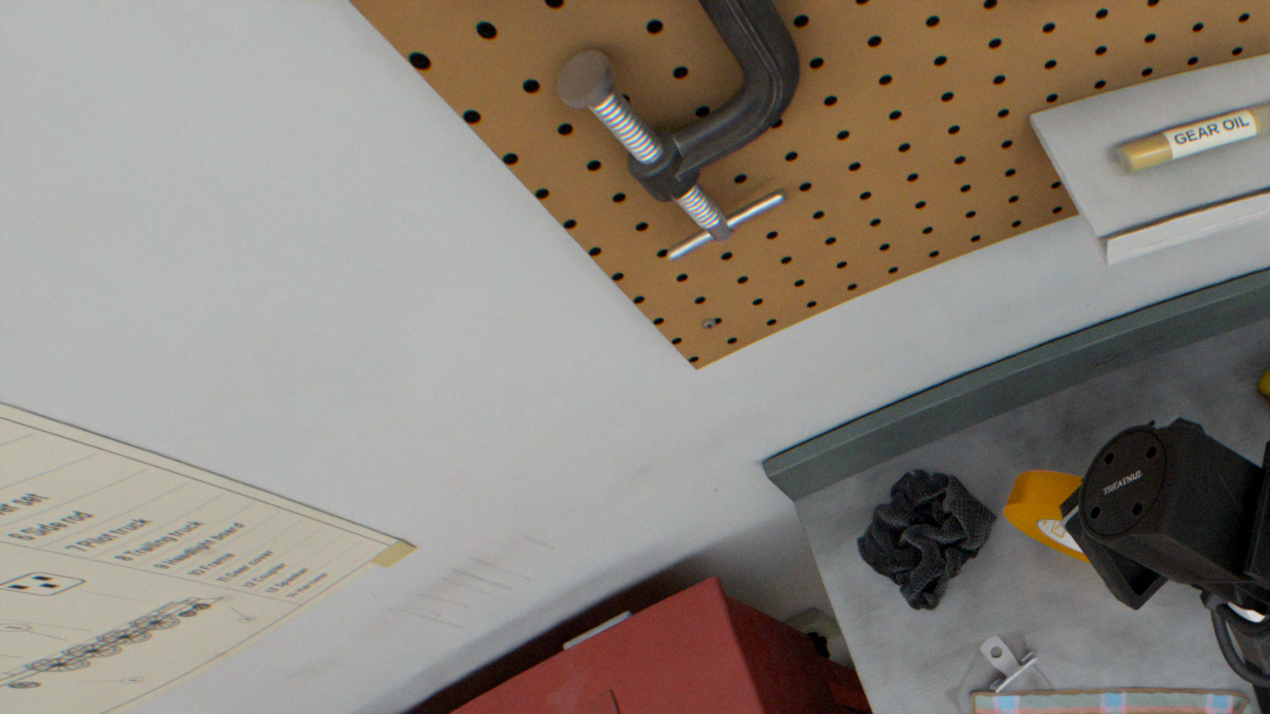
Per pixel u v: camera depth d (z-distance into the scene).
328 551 0.470
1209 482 0.405
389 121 0.249
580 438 0.525
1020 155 0.416
